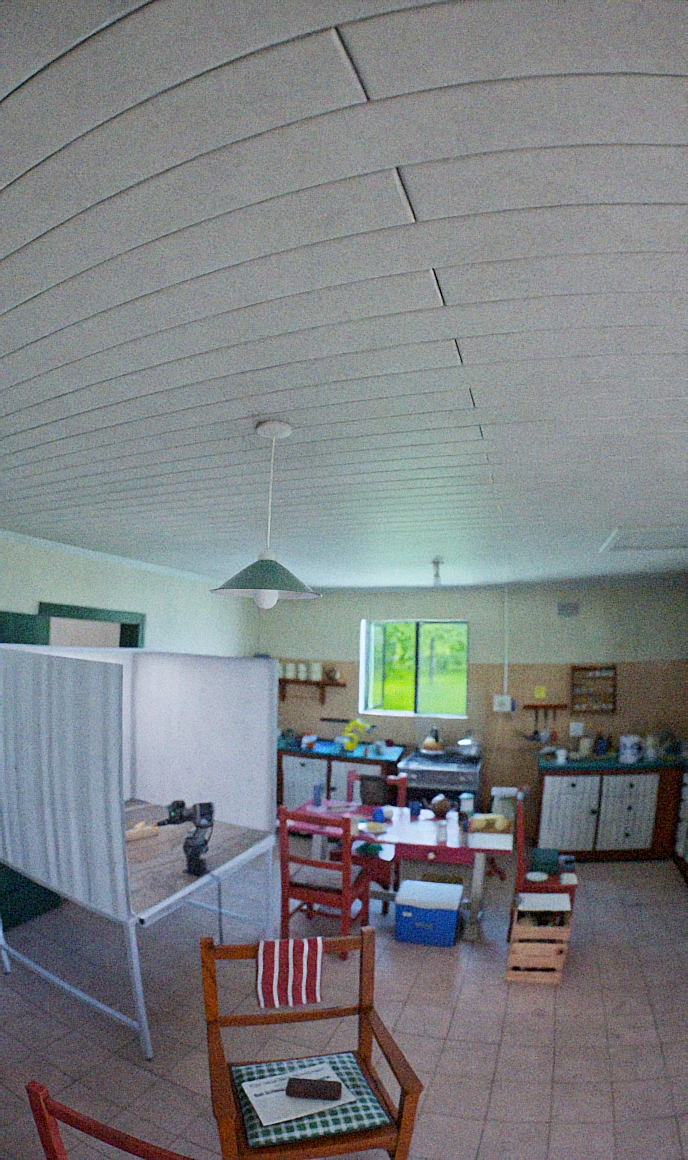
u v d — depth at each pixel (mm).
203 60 342
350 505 2087
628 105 348
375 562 3597
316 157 486
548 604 4694
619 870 3386
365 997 1339
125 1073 1347
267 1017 1255
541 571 3866
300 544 2981
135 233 600
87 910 2742
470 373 997
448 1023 1848
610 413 1114
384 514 2220
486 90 372
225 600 5094
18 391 1046
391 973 2345
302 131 446
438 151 466
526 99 374
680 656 4156
